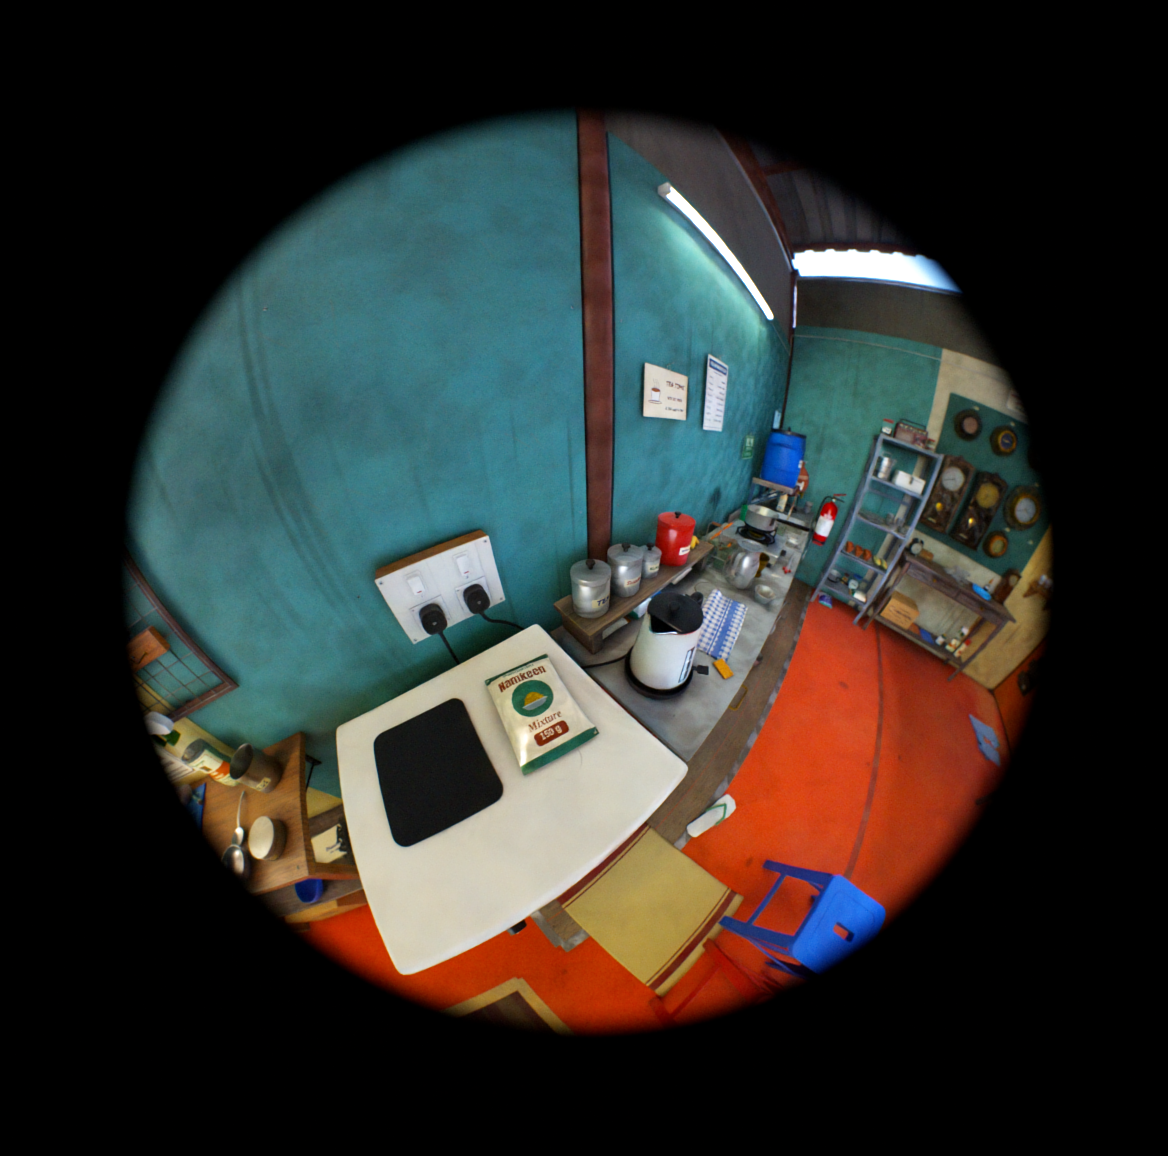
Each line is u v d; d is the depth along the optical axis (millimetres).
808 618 1646
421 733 327
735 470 1274
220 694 159
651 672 504
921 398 675
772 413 1430
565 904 466
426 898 128
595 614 605
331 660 343
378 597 382
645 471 738
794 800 673
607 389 488
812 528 1559
